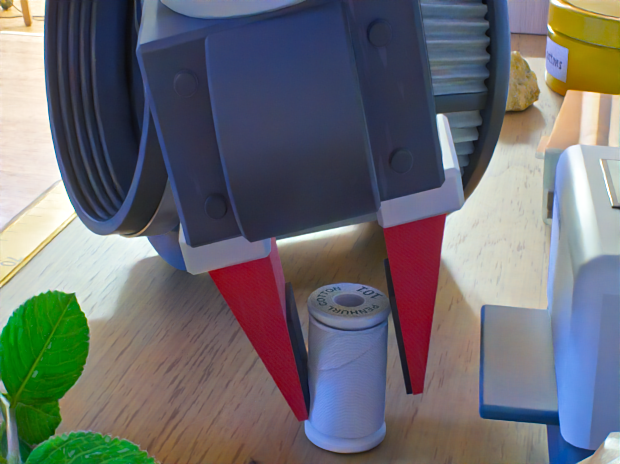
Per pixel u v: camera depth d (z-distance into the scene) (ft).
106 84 1.780
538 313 1.331
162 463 1.250
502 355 1.238
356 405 1.257
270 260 1.197
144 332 1.519
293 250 1.771
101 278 1.664
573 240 1.115
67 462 1.096
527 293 1.654
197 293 1.628
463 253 1.776
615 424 1.067
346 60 0.985
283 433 1.309
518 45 2.981
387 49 1.034
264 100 0.988
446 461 1.267
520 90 2.439
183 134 1.062
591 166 1.262
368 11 1.019
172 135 1.062
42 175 12.283
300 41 0.996
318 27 0.999
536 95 2.486
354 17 1.021
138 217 1.533
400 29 1.027
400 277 1.212
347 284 1.304
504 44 1.653
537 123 2.383
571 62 2.532
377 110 1.058
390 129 1.067
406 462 1.263
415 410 1.361
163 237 1.709
